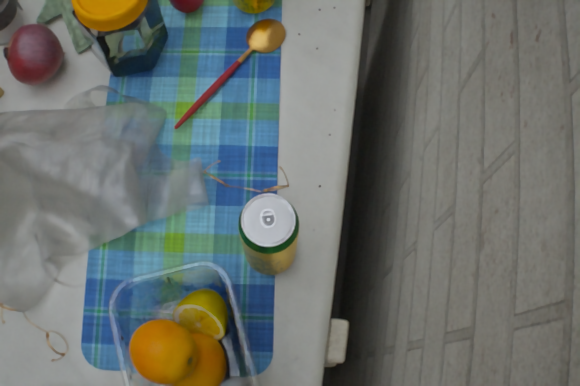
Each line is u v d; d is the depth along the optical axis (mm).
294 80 763
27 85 755
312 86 761
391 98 1042
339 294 1529
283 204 558
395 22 1114
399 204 807
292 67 768
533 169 332
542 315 289
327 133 742
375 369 801
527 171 341
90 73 761
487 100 444
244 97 752
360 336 1019
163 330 555
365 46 1744
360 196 1385
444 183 557
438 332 497
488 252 396
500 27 426
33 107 746
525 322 310
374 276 956
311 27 787
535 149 332
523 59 368
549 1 328
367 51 1739
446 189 545
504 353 334
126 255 690
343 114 750
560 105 301
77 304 673
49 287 678
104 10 632
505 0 418
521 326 315
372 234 1061
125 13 630
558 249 282
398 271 741
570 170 280
